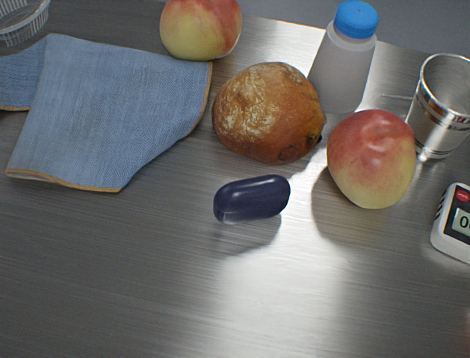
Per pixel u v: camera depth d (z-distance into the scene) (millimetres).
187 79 499
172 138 475
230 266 430
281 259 435
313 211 460
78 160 465
